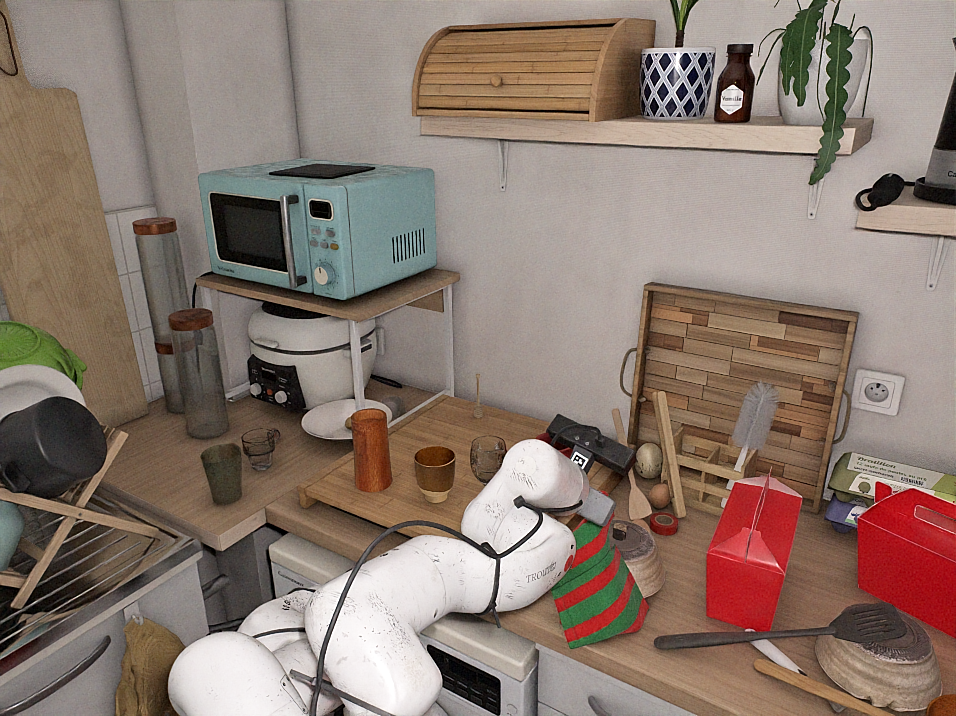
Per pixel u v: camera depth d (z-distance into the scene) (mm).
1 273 1544
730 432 1520
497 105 1330
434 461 1419
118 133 1752
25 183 1556
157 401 1953
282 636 820
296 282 1549
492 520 855
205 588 2138
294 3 1832
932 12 1152
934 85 1179
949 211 1032
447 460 1409
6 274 1551
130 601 1322
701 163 1414
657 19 1375
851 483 1322
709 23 1329
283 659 745
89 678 1302
